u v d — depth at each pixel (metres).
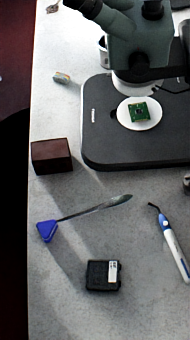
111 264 0.750
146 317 0.686
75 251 0.786
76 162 0.939
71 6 0.745
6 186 1.212
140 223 0.828
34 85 1.108
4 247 1.523
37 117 1.032
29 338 0.655
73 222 0.832
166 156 0.907
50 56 1.184
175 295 0.715
